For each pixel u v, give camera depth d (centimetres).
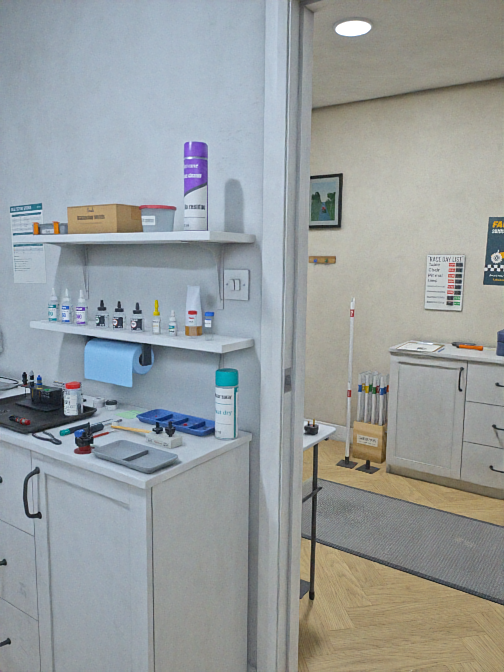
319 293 408.5
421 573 236.5
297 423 155.3
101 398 180.6
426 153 353.9
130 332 163.0
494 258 337.3
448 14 242.7
